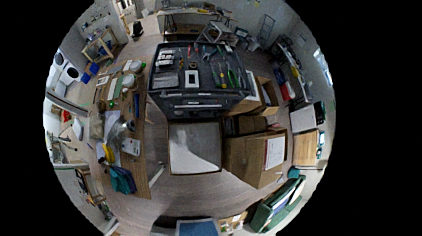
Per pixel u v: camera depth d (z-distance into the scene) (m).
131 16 1.874
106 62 1.559
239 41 1.682
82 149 1.078
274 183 1.087
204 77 0.554
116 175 0.426
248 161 0.622
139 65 0.550
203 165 1.075
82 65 1.162
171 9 0.992
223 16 0.968
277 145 0.480
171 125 1.174
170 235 0.560
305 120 0.894
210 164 1.080
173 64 0.571
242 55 1.741
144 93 0.625
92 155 0.481
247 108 0.958
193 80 0.546
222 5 0.974
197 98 0.459
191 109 0.848
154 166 1.183
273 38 1.380
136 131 0.564
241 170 0.705
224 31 0.834
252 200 1.025
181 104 0.878
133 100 0.610
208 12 0.979
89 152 0.482
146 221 0.847
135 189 0.459
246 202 1.024
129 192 0.435
